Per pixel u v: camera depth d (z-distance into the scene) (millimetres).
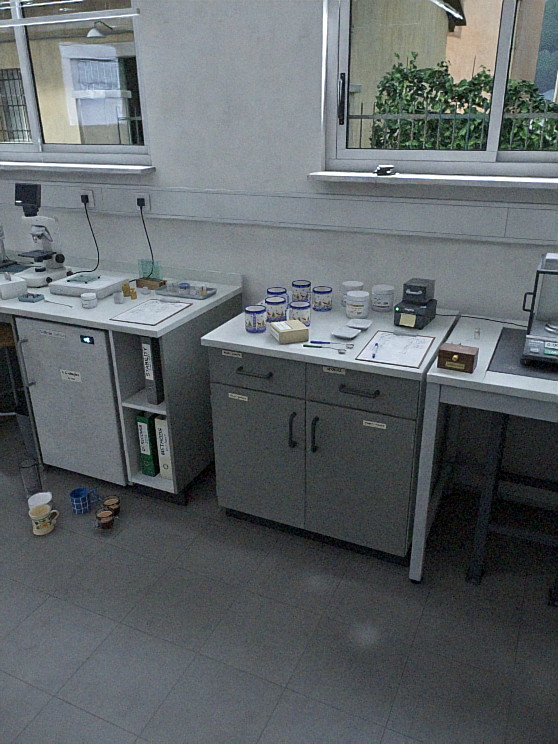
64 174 3265
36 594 2343
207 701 1910
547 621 2189
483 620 2197
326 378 2208
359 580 2390
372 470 2269
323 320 2515
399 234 2578
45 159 3338
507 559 2490
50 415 2937
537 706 1881
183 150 2912
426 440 2110
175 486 2751
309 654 2070
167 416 2611
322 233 2770
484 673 1992
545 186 2213
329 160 2678
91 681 1983
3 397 3624
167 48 2756
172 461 2700
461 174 2467
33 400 2950
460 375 1985
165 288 2973
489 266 2515
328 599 2300
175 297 2850
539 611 2233
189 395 2726
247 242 2949
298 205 2721
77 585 2384
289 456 2411
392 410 2143
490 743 1774
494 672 1995
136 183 3093
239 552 2549
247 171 2813
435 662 2034
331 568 2454
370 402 2168
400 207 2535
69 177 3258
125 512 2813
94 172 3034
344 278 2806
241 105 2708
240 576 2419
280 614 2235
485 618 2205
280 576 2416
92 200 3183
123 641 2130
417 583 2366
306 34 2482
